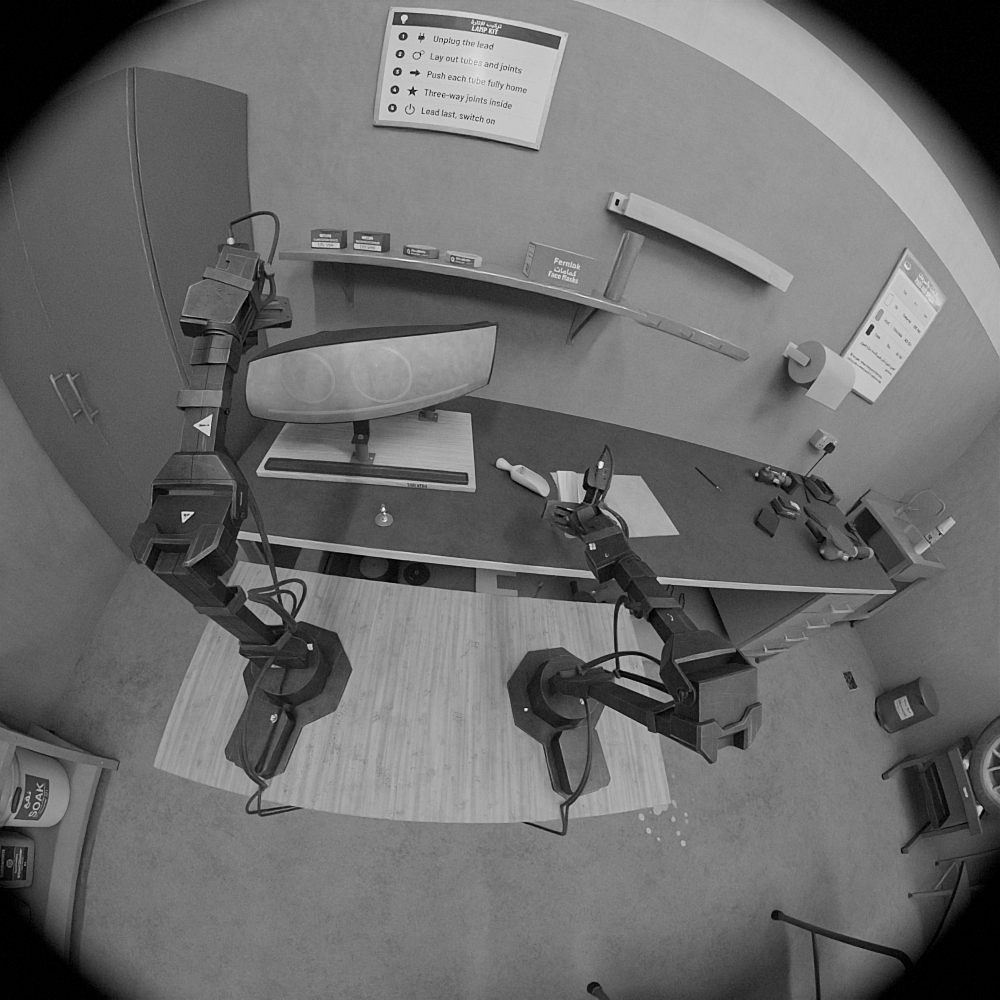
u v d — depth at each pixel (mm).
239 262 282
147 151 306
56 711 780
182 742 435
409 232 807
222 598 303
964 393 960
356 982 562
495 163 675
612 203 723
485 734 578
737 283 868
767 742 1348
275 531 660
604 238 817
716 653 305
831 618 1221
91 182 281
